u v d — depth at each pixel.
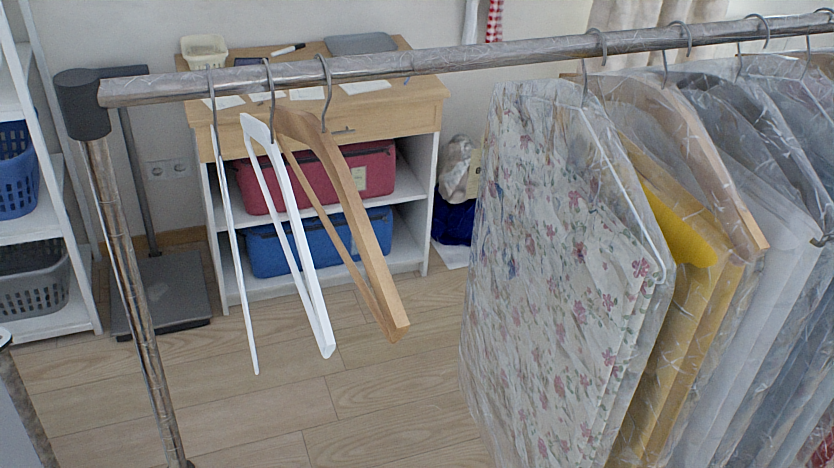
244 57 2.340
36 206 2.158
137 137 2.487
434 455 2.082
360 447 2.091
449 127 2.923
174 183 2.646
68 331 2.336
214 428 2.117
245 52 2.372
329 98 0.631
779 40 3.085
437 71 0.668
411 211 2.712
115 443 2.058
